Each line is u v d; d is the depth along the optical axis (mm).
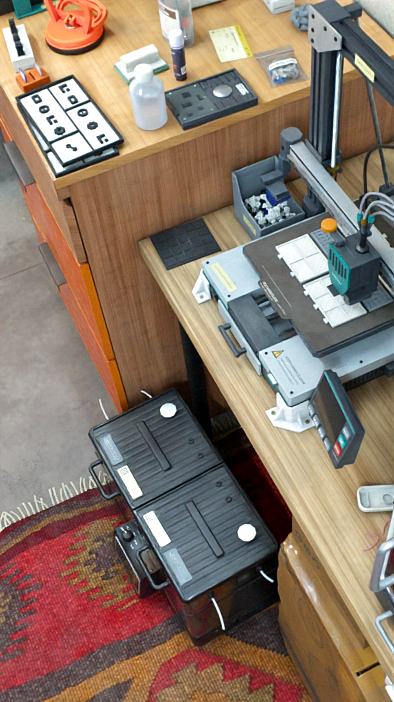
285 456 1362
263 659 1904
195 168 1586
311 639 1557
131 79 1590
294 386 1355
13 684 1914
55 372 2405
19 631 1982
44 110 1547
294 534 1470
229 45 1638
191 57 1626
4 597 2032
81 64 1640
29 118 1537
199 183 1619
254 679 1881
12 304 2561
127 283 1739
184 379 2087
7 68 1650
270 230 1575
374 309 1382
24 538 2116
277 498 2127
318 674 1632
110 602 2005
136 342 1896
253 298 1469
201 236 1646
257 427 1396
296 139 1488
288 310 1396
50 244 2077
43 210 1884
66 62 1647
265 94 1547
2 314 2542
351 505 1305
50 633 1974
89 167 1472
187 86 1554
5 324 2519
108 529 2113
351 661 1361
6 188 2854
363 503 1303
